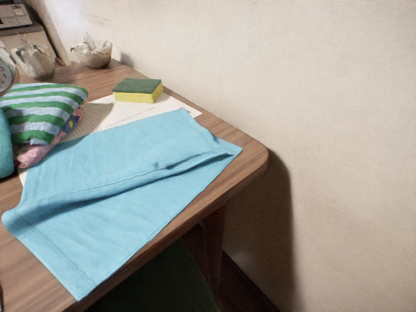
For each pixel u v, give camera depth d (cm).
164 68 59.5
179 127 42.8
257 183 50.8
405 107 23.5
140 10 55.3
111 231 26.1
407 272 32.1
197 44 44.6
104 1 69.2
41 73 61.0
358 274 39.7
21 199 30.0
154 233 25.8
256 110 40.5
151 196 30.0
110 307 43.7
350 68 25.8
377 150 27.6
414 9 19.8
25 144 35.9
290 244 51.8
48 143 35.9
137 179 30.7
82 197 27.8
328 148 32.7
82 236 25.7
